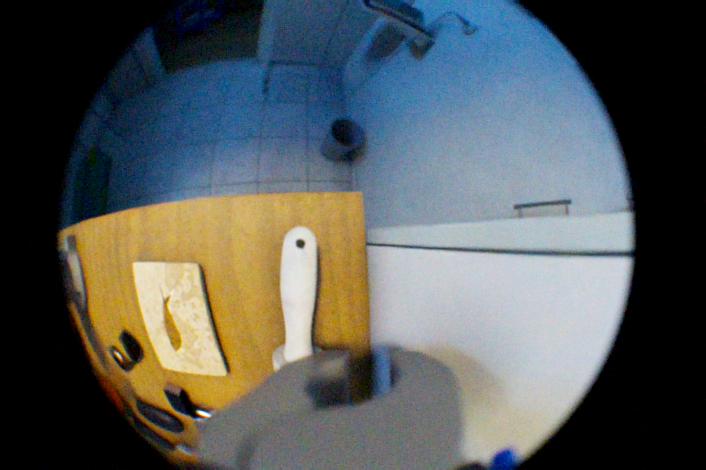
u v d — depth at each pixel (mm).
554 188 212
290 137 1033
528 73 153
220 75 791
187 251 131
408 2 222
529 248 56
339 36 781
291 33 689
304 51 904
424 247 140
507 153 320
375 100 840
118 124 387
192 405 103
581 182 133
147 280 100
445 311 105
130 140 514
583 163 114
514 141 289
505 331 62
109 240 79
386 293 172
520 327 54
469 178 454
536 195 264
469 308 87
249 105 914
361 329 200
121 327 74
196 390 113
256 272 159
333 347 186
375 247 187
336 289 189
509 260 65
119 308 79
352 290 196
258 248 160
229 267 148
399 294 153
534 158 248
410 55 520
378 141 877
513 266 63
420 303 128
